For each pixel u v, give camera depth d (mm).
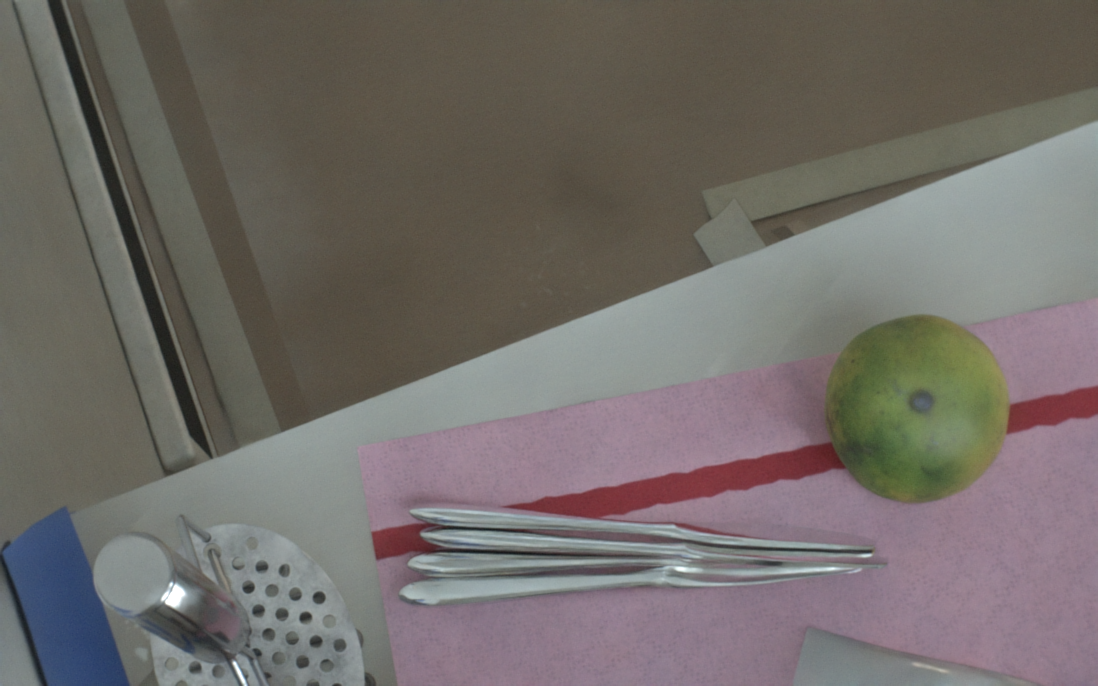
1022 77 1789
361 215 1785
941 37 1803
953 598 886
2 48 1489
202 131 1813
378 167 1796
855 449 859
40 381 1173
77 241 1521
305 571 851
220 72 1827
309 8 1839
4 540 938
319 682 838
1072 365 910
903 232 932
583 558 889
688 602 892
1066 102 1779
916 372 845
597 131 1794
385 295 1765
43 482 1076
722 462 907
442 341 1752
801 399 913
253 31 1836
